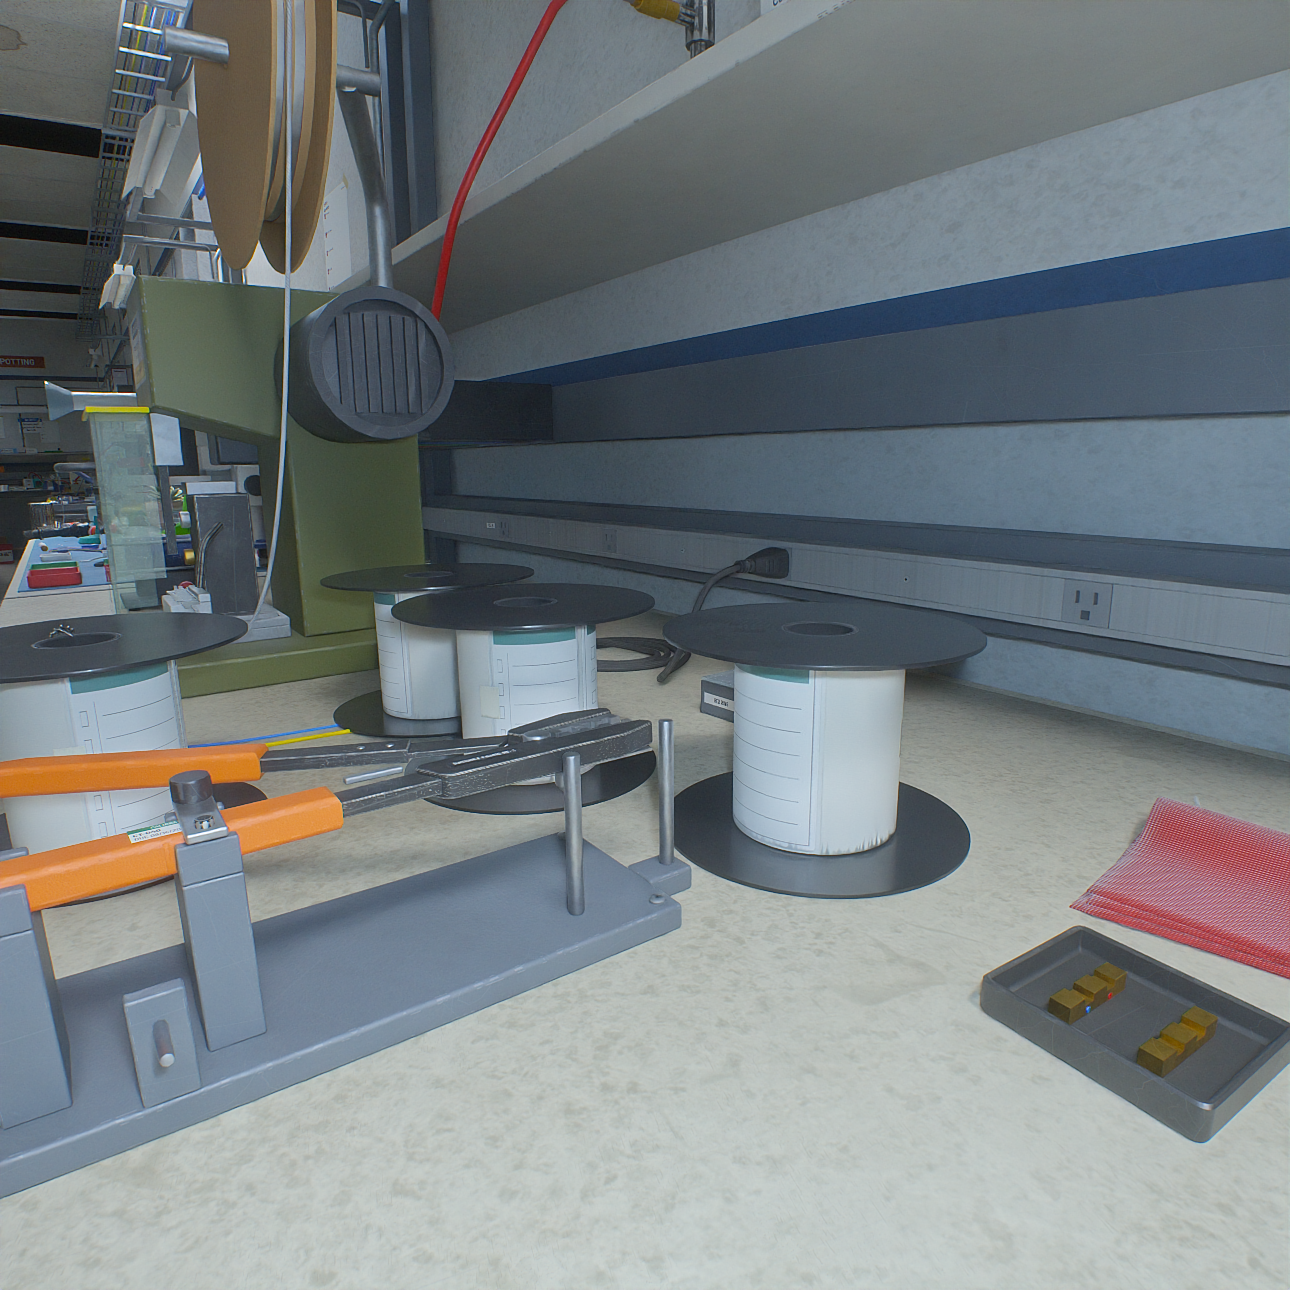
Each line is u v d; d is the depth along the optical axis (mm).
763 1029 287
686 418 906
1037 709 654
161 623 463
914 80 520
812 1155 232
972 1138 237
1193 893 361
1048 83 520
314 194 563
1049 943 311
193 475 1554
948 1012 294
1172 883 370
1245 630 480
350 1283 194
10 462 10285
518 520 1224
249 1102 252
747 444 940
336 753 341
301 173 576
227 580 798
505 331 1374
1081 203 608
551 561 1349
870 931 346
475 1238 207
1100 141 590
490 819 461
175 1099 238
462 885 365
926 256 721
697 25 839
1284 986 302
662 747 370
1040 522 671
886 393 689
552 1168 229
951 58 489
